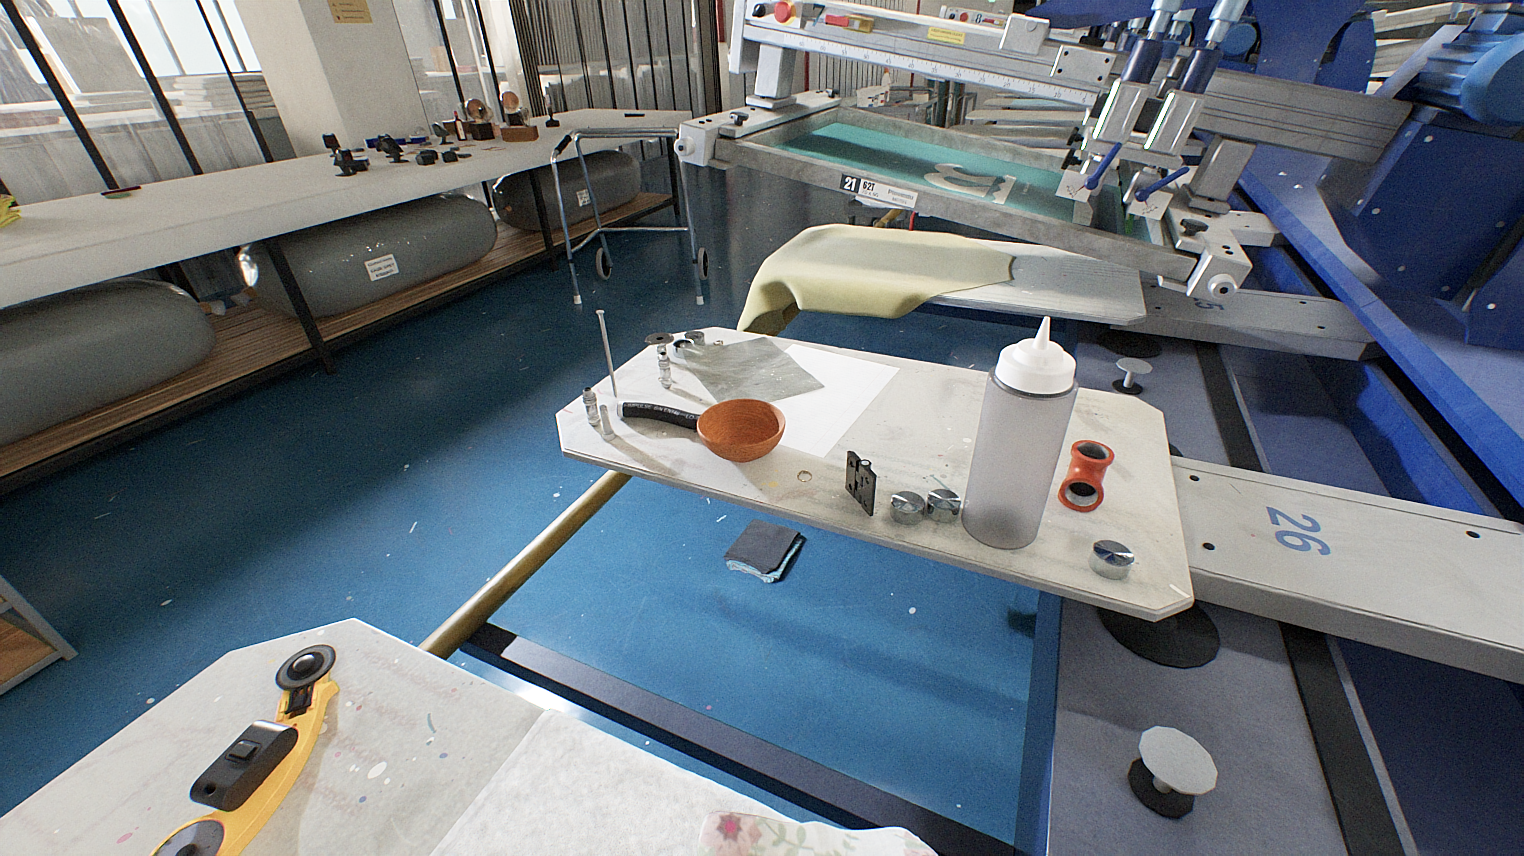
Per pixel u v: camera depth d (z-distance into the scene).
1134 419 0.907
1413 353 1.047
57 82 2.887
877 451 0.854
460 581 1.802
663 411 0.915
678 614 1.680
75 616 1.725
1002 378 0.604
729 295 3.699
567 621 1.669
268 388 2.841
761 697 1.465
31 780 1.340
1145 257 1.038
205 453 2.400
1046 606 0.854
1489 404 0.881
